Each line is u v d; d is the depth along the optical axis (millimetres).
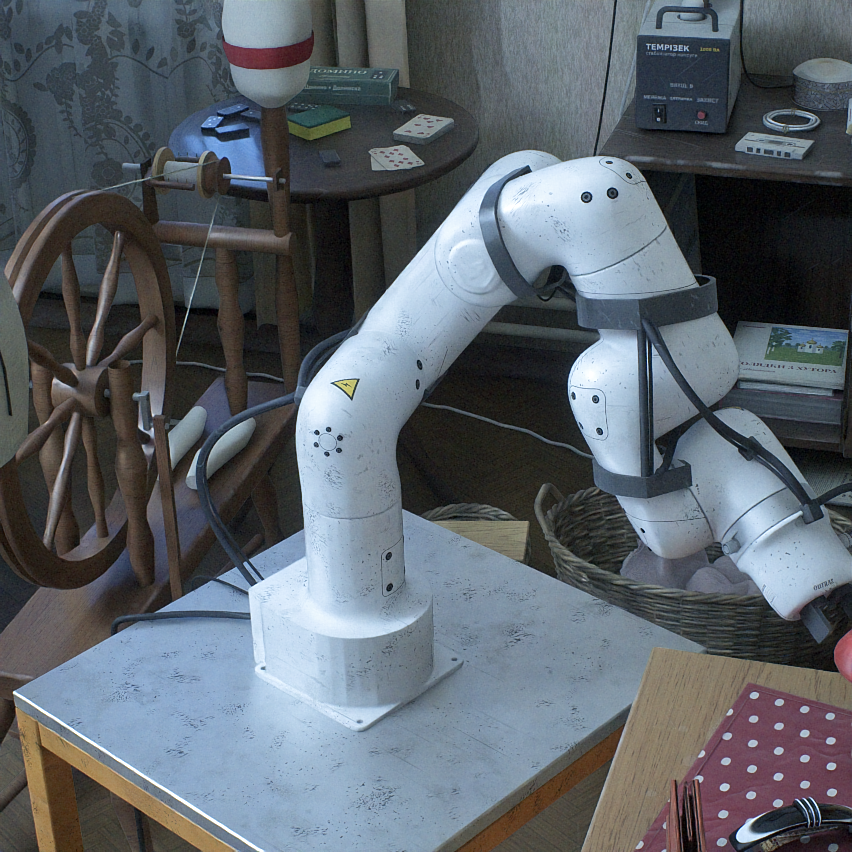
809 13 3165
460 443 3415
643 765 1428
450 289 1435
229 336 2738
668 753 1439
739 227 3320
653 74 2908
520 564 1812
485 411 3514
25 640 2332
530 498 3246
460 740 1586
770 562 1409
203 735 1602
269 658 1653
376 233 3430
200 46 3435
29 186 3738
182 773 1560
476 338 3629
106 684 1667
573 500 2857
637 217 1372
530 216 1385
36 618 2372
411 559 1825
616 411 1399
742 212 3305
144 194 2680
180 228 2687
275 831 1495
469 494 3263
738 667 1529
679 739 1453
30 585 3062
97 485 2375
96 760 1607
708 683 1513
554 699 1630
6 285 1805
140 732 1608
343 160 2871
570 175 1377
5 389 1781
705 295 1399
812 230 3284
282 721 1615
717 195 3304
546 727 1597
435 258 1431
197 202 3748
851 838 1350
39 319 3874
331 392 1521
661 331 1390
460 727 1601
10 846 2523
